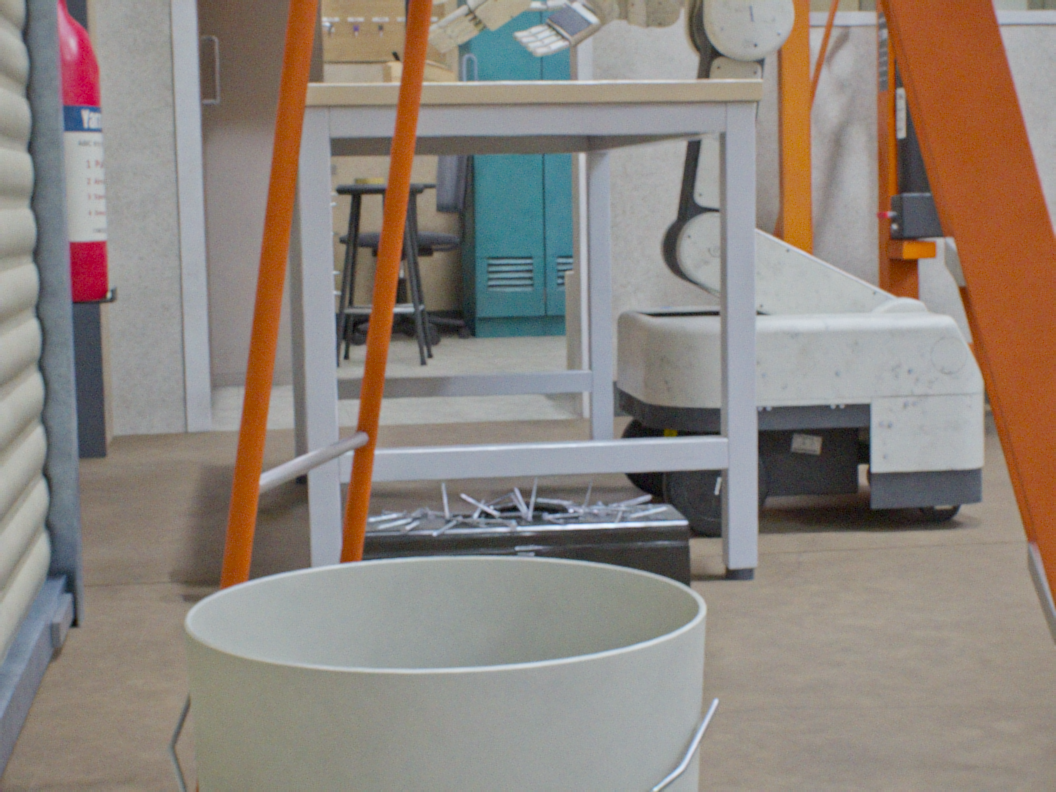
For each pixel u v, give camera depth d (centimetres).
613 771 97.8
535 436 471.8
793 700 221.4
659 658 99.5
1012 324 142.2
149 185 486.2
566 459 284.3
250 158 611.8
